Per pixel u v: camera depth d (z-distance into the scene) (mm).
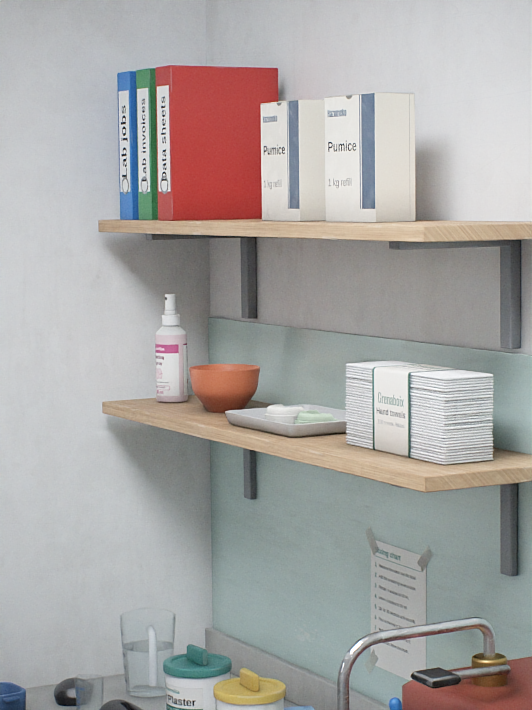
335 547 2828
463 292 2500
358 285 2738
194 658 2827
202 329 3165
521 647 2418
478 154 2453
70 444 3062
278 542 2988
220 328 3127
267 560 3024
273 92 2870
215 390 2833
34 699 2986
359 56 2701
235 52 3039
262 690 2669
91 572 3098
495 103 2413
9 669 3039
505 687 2024
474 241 2342
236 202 2851
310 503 2888
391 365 2444
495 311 2438
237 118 2842
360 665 2781
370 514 2732
